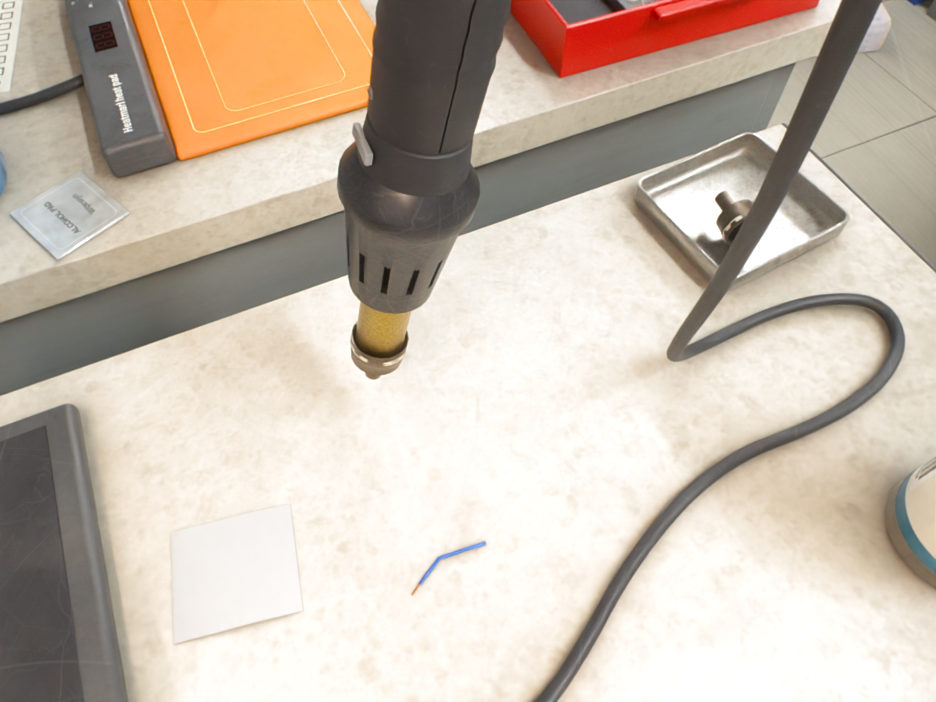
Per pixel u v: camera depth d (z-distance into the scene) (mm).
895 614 269
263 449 309
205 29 468
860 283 355
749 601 273
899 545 277
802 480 299
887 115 1581
